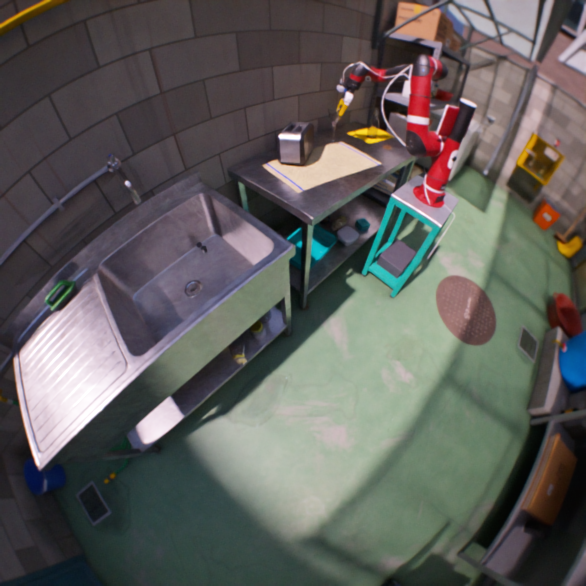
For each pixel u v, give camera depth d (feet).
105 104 1.570
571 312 4.859
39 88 0.820
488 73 5.576
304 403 4.474
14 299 1.835
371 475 3.667
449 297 5.688
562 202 6.616
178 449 3.891
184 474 3.626
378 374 4.742
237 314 2.708
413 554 2.583
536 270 6.313
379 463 3.784
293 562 2.707
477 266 6.284
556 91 3.476
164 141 2.527
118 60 1.273
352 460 3.853
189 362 2.544
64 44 0.673
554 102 3.941
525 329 5.088
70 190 1.911
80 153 1.736
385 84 4.672
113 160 1.769
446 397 4.376
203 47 1.810
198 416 4.284
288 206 3.140
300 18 2.102
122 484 3.296
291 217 6.221
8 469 1.874
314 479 3.681
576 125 3.686
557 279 6.124
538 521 1.769
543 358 4.420
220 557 2.693
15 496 1.548
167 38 1.430
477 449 3.658
